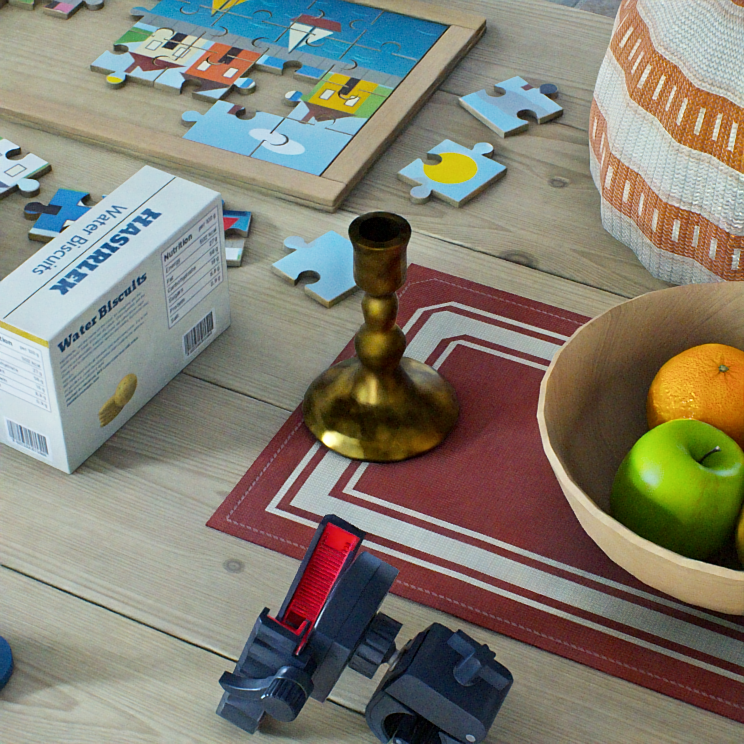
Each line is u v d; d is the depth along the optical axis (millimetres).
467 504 1110
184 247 1149
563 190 1353
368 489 1120
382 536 1091
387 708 949
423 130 1411
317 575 993
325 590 998
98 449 1148
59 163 1377
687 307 1131
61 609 1051
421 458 1140
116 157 1383
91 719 993
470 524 1097
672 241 1246
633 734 986
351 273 1270
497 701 937
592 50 1497
